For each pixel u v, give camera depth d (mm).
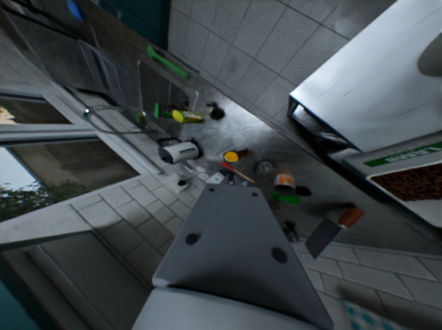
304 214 483
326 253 467
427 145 290
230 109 388
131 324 194
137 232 396
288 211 526
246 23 749
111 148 649
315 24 612
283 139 350
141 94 620
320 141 829
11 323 110
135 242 375
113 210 406
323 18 589
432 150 270
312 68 708
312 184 385
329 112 311
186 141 620
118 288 239
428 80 213
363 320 269
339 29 583
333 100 294
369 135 295
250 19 729
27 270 144
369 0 504
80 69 646
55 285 154
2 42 736
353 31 566
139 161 633
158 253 383
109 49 551
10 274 130
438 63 191
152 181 560
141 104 675
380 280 330
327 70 271
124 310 206
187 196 597
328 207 402
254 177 517
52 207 366
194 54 1042
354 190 326
